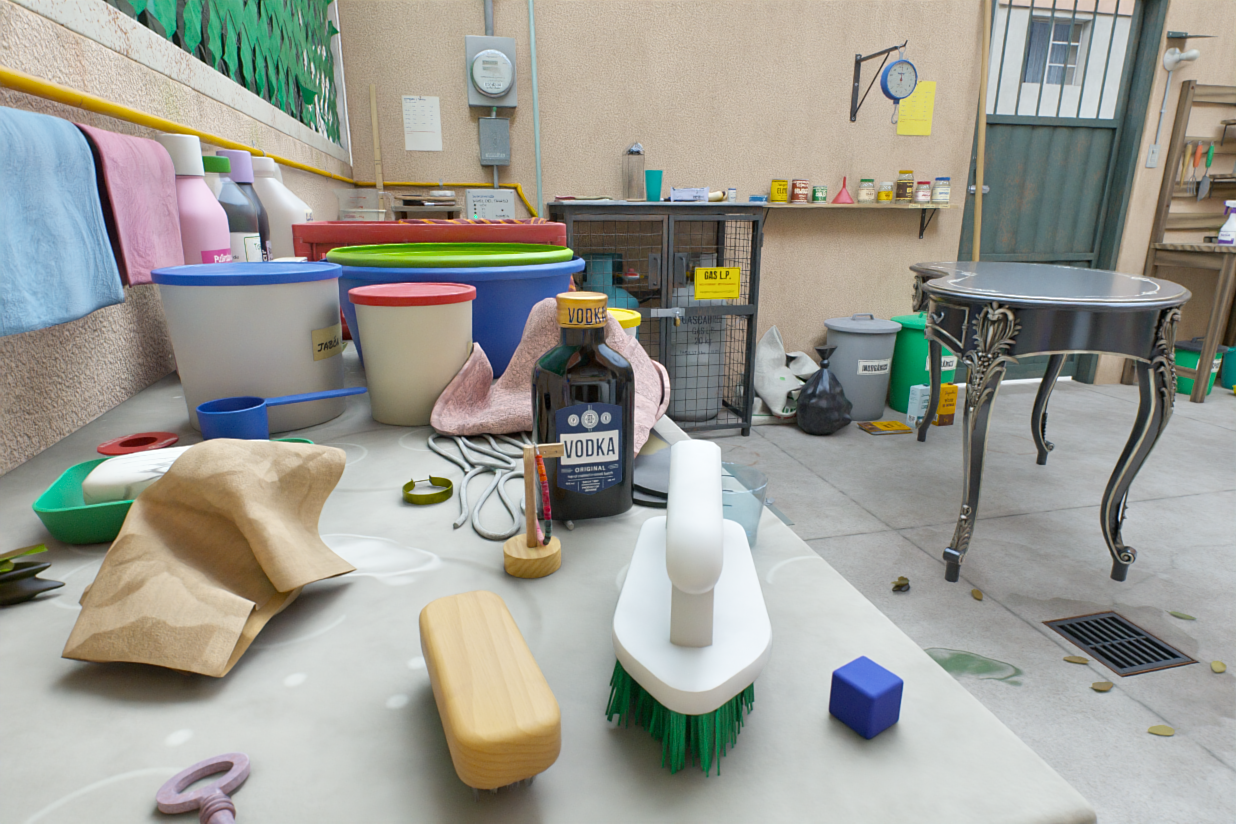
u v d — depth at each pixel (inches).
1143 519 92.48
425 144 115.26
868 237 139.37
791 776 9.79
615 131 122.14
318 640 12.82
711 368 123.98
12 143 17.70
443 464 21.65
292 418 24.70
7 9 22.80
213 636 11.61
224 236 32.48
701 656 10.03
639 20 118.22
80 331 26.01
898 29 129.46
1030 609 71.52
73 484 18.04
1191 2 142.73
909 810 9.24
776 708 11.12
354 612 13.71
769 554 16.08
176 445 23.28
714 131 126.31
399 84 112.11
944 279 84.05
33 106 23.91
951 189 140.96
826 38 126.68
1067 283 80.00
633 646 10.25
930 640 66.30
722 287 115.82
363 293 24.97
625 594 11.64
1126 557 75.65
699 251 131.68
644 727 10.62
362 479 20.43
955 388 130.54
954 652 64.52
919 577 77.66
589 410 16.56
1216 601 73.12
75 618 13.48
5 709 11.03
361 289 26.02
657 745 10.34
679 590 10.32
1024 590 75.09
